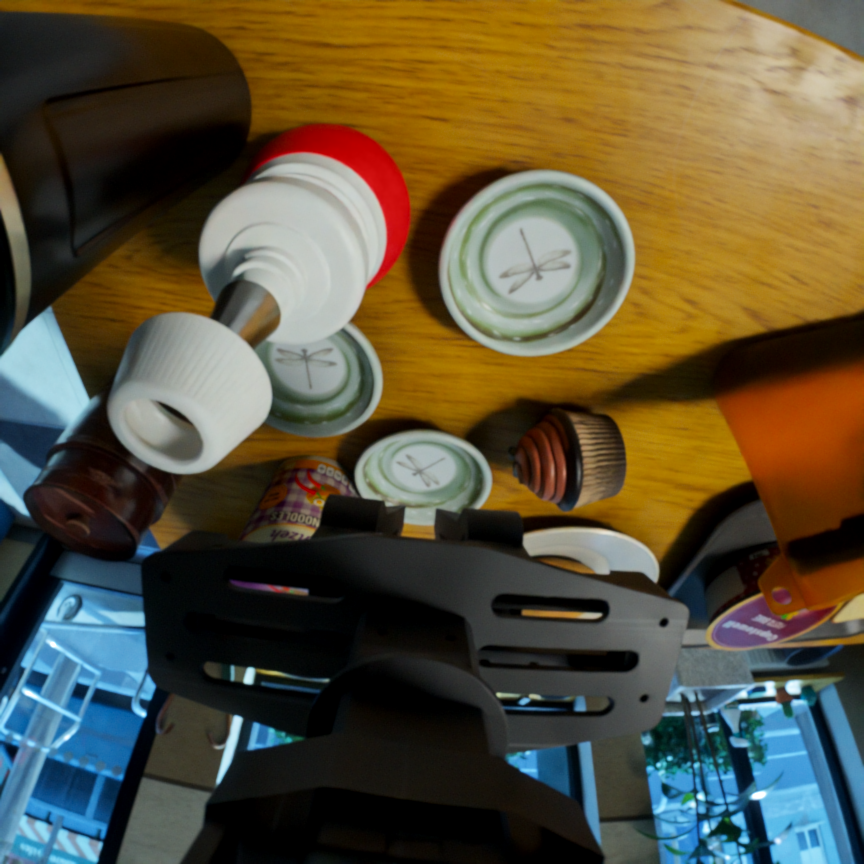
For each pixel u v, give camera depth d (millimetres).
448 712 80
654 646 119
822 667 2084
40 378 1519
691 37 161
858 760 1715
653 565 392
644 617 118
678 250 228
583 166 205
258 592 117
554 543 394
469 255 229
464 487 346
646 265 236
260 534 284
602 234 215
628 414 305
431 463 334
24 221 80
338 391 294
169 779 1523
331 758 61
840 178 190
